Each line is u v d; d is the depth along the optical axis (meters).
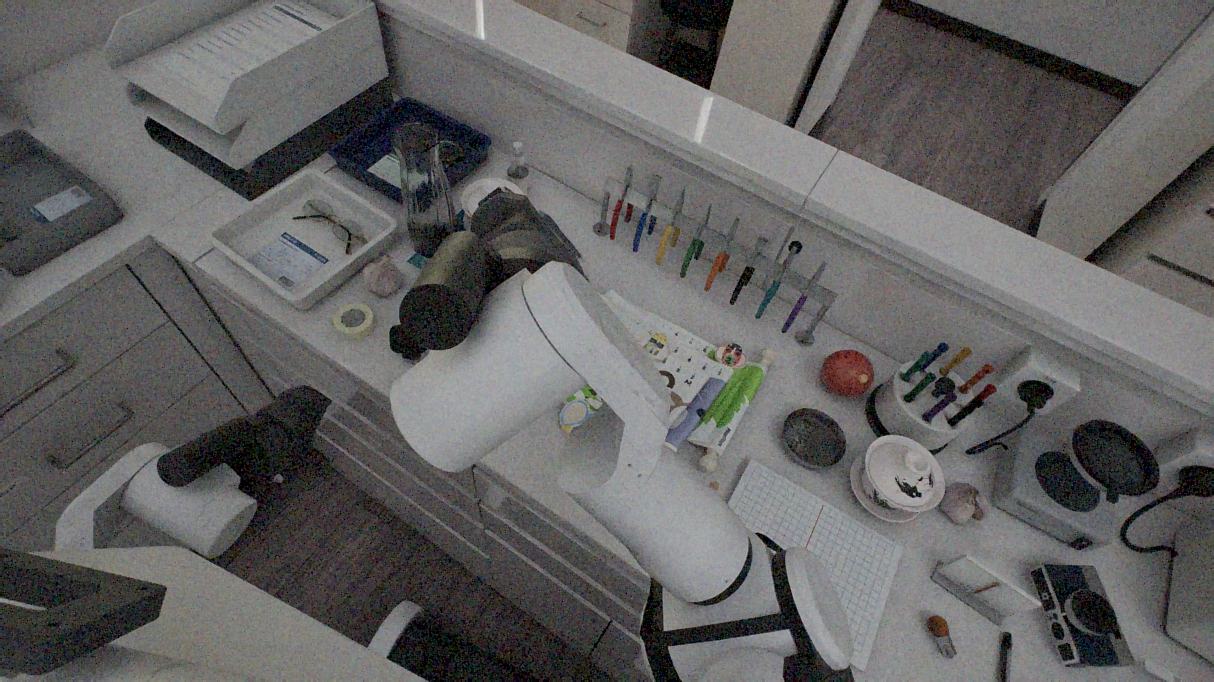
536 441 0.822
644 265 1.018
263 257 0.946
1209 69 1.760
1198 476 0.745
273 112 0.965
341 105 1.074
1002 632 0.740
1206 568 0.744
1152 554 0.815
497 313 0.307
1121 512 0.846
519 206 0.467
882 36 3.341
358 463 1.337
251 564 1.540
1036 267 0.791
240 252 0.948
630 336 0.352
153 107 1.019
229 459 0.632
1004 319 0.809
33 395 0.945
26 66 1.133
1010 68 3.279
